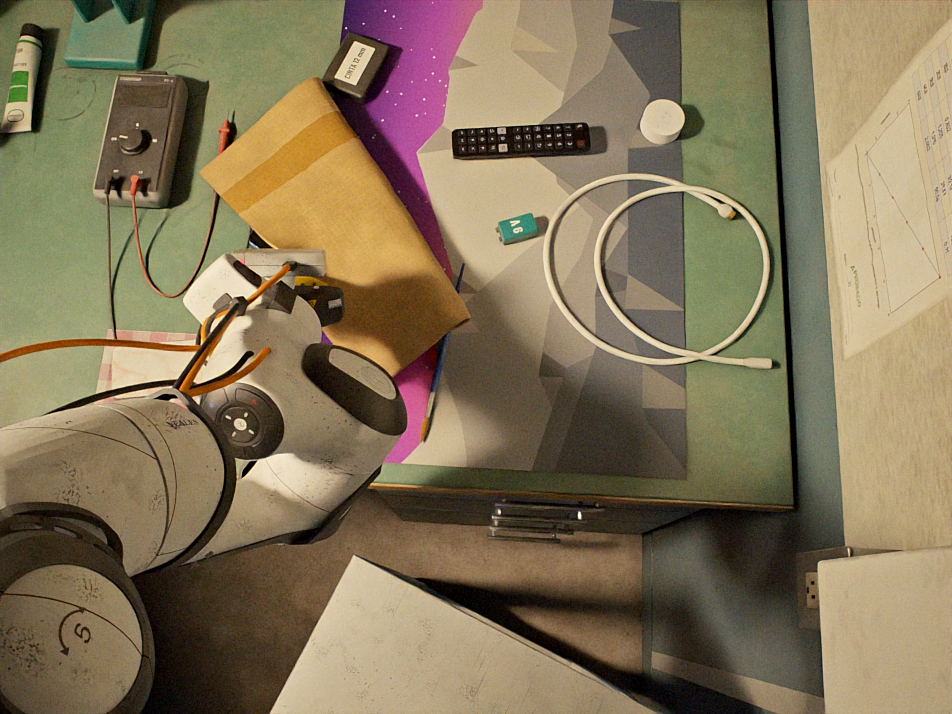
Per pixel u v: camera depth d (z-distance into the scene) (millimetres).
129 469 462
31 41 1053
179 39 1086
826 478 856
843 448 822
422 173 1028
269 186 965
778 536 984
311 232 942
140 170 991
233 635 1735
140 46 1060
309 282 863
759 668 1021
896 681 403
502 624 1740
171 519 485
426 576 1768
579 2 1099
